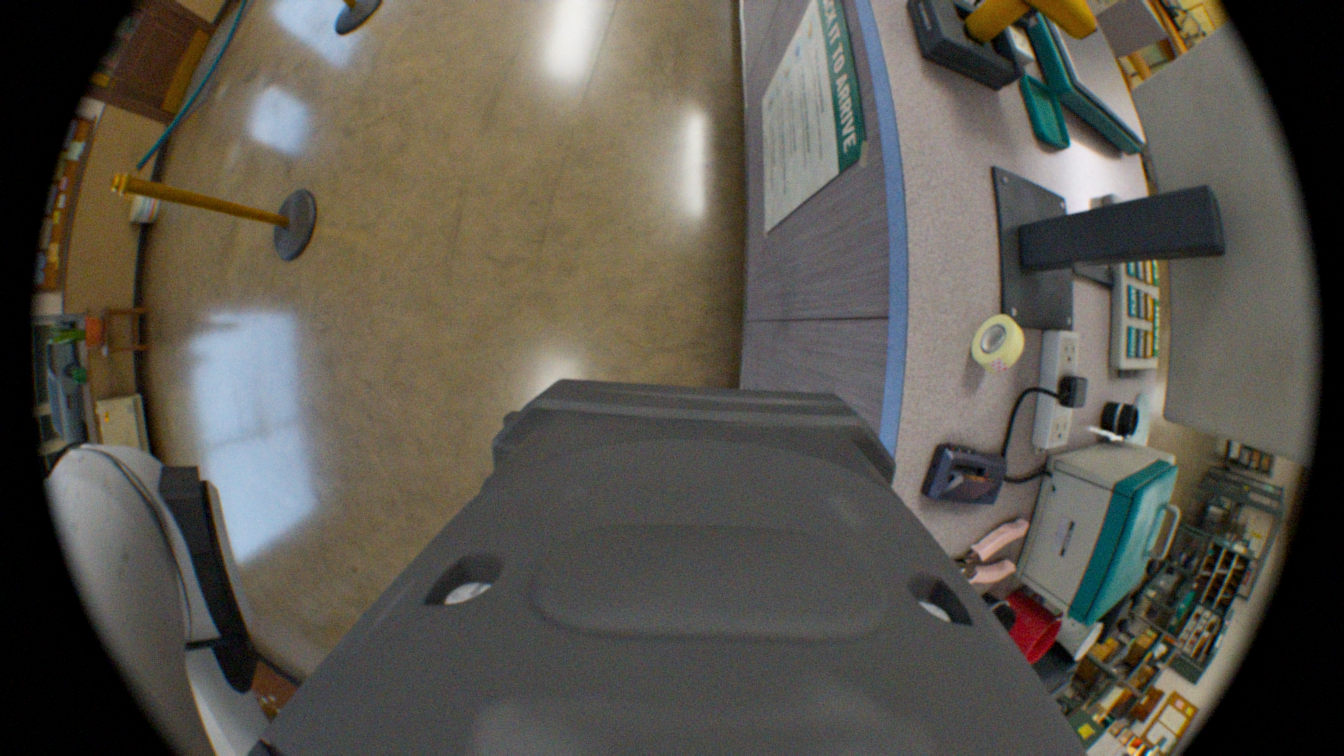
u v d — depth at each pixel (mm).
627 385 120
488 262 1171
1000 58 262
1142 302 310
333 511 1192
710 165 1185
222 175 1026
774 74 755
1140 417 358
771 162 818
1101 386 350
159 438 1067
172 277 1024
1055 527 304
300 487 1177
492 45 1108
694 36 1147
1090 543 241
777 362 793
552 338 1198
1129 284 312
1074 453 334
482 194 1153
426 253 1155
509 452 105
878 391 403
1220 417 84
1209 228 78
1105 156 329
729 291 1215
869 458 99
